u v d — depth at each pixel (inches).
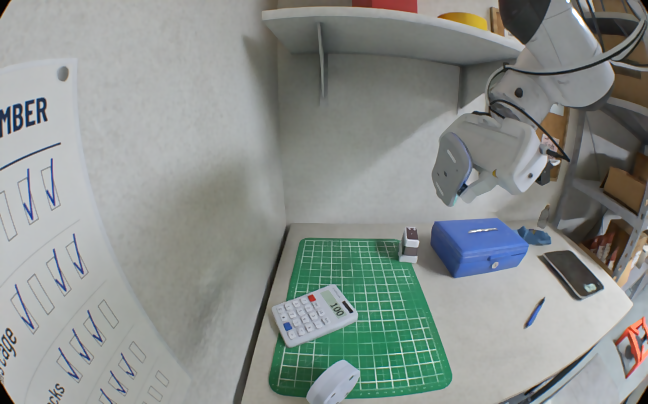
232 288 12.80
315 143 26.25
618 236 20.42
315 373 11.95
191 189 8.85
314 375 11.82
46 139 2.28
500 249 18.24
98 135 3.94
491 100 10.65
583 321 10.48
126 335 4.34
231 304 12.44
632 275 16.45
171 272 7.23
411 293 18.16
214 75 9.89
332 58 22.24
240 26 11.86
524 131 7.38
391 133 25.45
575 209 28.44
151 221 6.32
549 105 7.89
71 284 2.90
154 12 4.72
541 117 8.27
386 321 15.66
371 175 27.64
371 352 13.29
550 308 13.48
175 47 6.45
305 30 13.99
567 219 29.38
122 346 4.05
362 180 27.94
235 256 13.57
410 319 15.63
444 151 10.70
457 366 11.39
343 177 27.85
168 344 6.27
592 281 13.49
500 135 9.21
